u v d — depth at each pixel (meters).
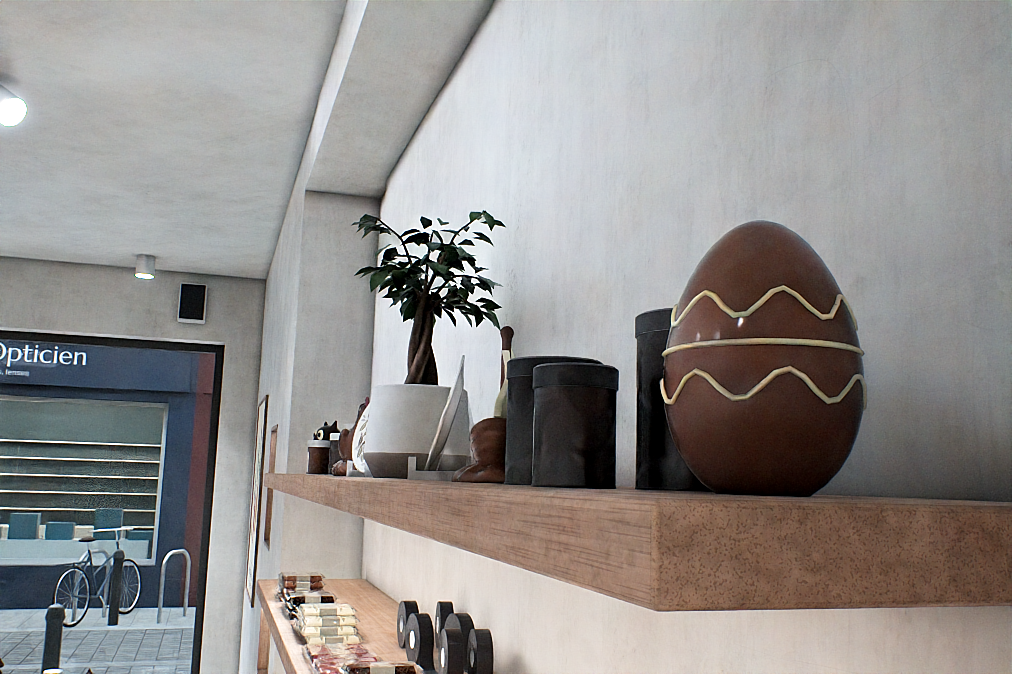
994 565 0.375
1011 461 0.576
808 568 0.349
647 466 0.706
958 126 0.639
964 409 0.615
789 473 0.512
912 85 0.686
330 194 3.187
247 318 5.578
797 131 0.823
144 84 2.821
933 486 0.637
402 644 1.705
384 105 2.418
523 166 1.597
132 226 4.488
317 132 2.839
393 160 2.839
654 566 0.332
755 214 0.879
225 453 5.434
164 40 2.527
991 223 0.605
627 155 1.176
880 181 0.712
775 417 0.503
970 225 0.622
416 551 2.179
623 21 1.221
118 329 5.349
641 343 0.730
